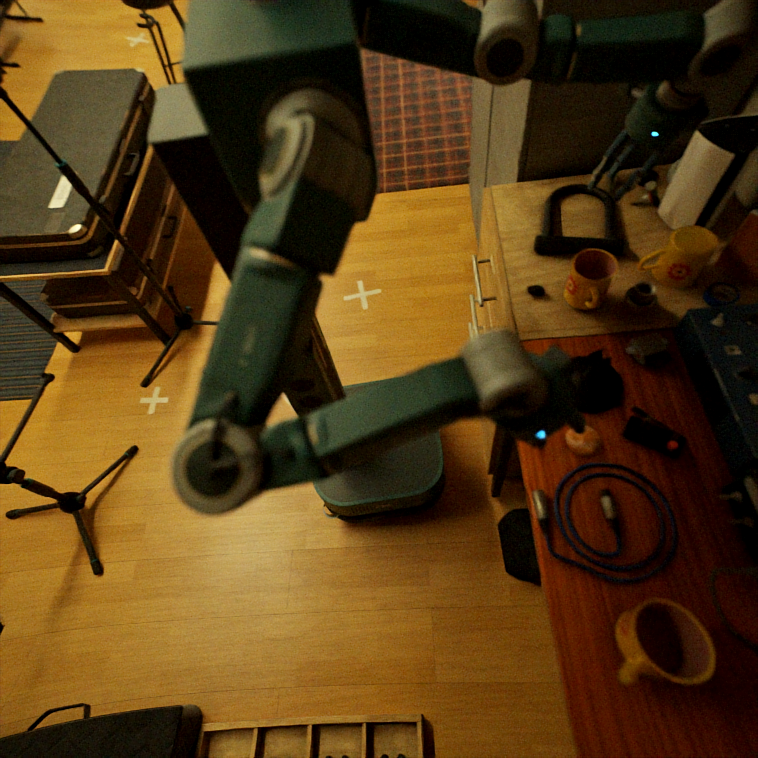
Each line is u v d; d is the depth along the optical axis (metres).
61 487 2.007
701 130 1.046
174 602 1.731
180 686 1.602
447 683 1.523
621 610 0.789
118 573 1.805
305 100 0.545
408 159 2.853
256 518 1.850
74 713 1.611
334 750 1.460
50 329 2.212
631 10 1.037
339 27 0.546
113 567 1.818
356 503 1.573
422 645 1.580
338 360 2.183
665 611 0.732
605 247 1.138
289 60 0.536
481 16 0.823
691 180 1.091
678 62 0.803
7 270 1.951
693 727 0.719
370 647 1.593
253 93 0.560
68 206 1.916
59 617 1.755
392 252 2.495
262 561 1.767
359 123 0.599
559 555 0.829
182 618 1.702
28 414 1.676
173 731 1.420
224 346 0.528
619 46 0.790
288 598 1.694
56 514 1.950
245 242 0.563
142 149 2.292
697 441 0.915
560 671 0.762
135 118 2.267
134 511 1.920
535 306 1.112
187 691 1.593
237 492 0.510
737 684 0.738
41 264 1.953
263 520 1.843
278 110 0.553
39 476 2.044
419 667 1.551
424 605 1.637
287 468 0.518
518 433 0.590
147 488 1.963
